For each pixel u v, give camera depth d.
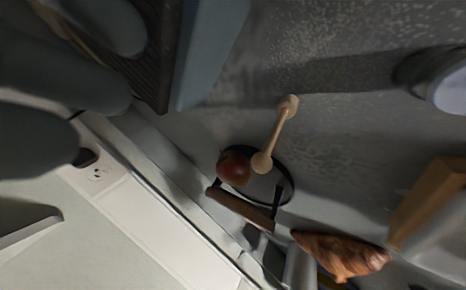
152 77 0.098
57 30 0.268
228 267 0.309
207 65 0.117
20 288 0.184
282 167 0.193
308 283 0.257
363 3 0.081
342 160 0.145
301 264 0.280
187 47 0.092
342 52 0.098
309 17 0.096
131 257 0.253
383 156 0.122
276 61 0.124
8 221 0.203
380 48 0.087
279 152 0.187
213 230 0.354
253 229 0.399
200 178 0.384
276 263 0.388
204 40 0.089
